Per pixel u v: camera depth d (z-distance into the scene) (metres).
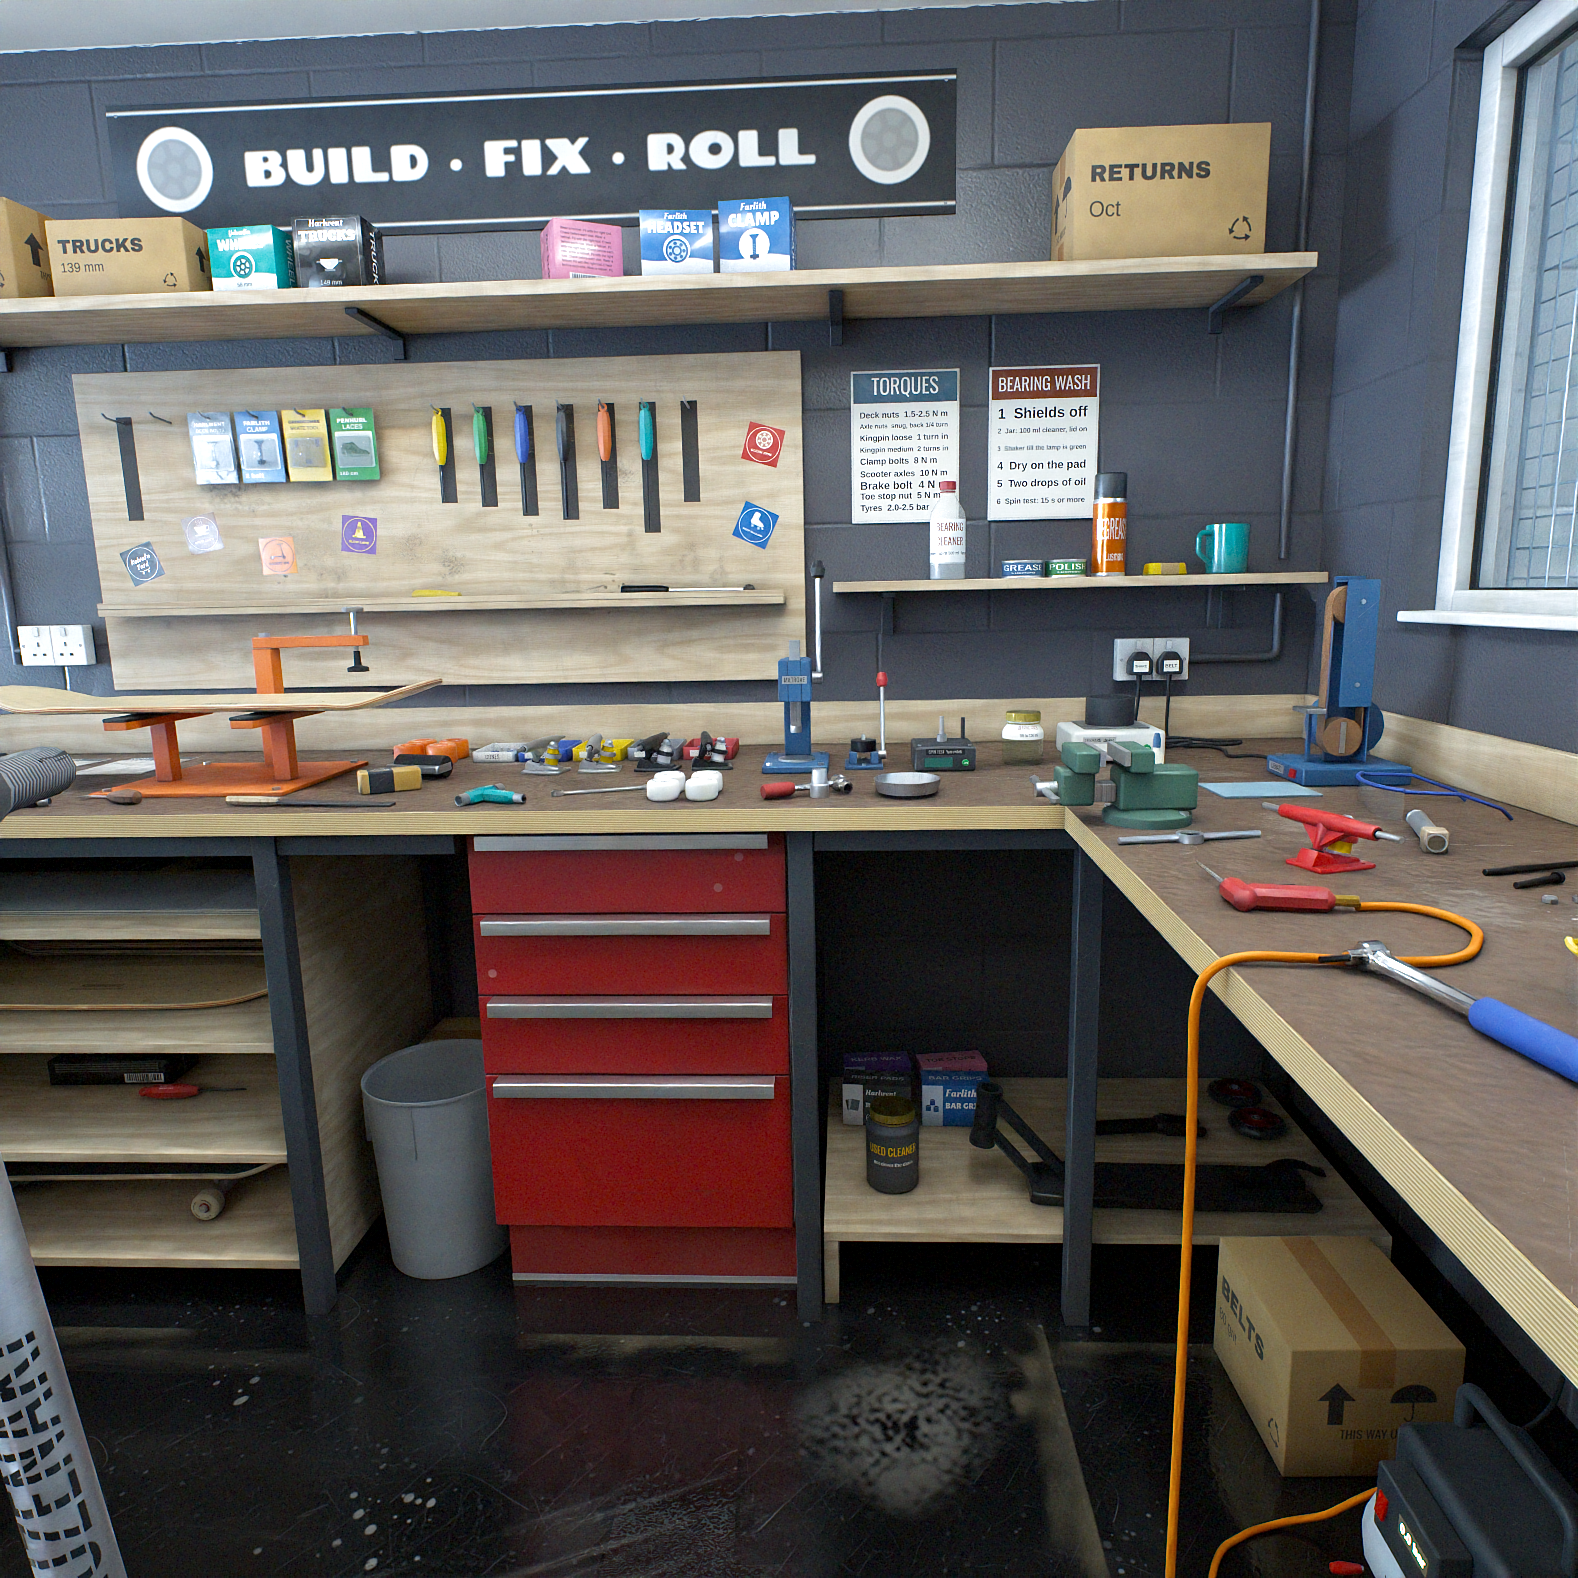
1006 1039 2.392
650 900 1.713
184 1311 1.855
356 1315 1.835
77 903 1.867
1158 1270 1.912
